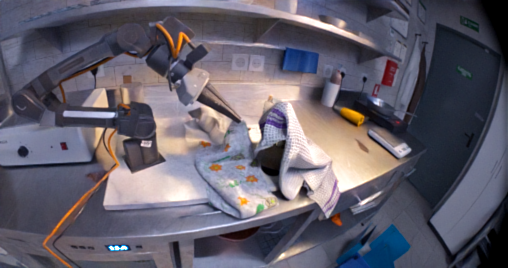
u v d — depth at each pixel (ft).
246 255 2.883
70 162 1.714
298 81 3.303
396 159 1.825
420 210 3.576
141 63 2.647
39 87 1.012
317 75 3.296
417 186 4.448
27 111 1.009
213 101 1.287
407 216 3.587
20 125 1.452
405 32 2.833
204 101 1.282
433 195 3.506
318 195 1.416
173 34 1.135
